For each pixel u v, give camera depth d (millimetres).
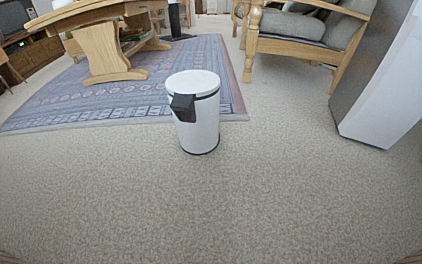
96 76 957
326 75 1202
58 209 426
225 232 416
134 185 504
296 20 707
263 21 755
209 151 597
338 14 637
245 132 681
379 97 462
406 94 401
